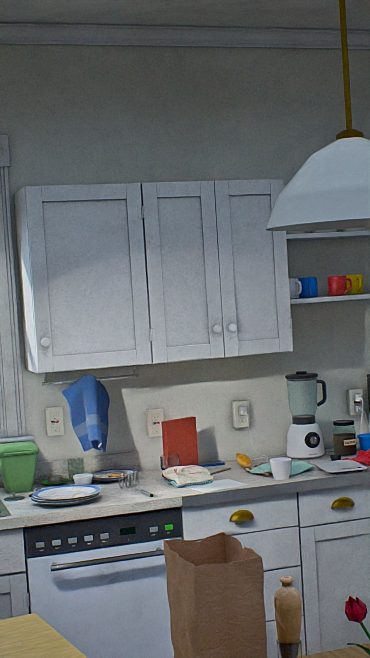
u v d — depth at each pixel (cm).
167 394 443.6
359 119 469.9
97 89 431.3
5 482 404.7
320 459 440.7
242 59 451.4
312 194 180.1
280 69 457.1
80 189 397.4
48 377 427.2
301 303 462.6
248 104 452.7
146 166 438.7
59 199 394.9
